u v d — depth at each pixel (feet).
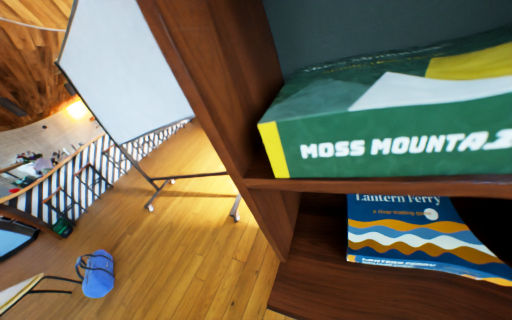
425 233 0.856
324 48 0.985
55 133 11.828
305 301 1.024
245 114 0.704
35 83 6.343
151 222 5.386
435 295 0.701
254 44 0.789
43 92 7.432
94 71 3.034
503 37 0.364
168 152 11.202
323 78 0.634
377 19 0.726
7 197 5.350
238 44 0.650
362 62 0.675
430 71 0.360
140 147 11.882
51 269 5.075
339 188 0.495
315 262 1.224
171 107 3.233
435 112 0.256
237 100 0.646
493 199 0.919
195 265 3.491
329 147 0.427
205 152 8.583
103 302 3.204
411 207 1.044
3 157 9.110
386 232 1.006
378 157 0.388
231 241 3.712
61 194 7.772
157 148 13.189
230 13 0.590
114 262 4.342
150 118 3.622
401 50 0.691
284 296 1.103
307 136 0.430
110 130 4.457
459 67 0.317
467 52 0.376
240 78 0.666
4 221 8.491
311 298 1.026
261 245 3.370
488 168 0.272
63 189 7.898
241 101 0.674
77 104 13.475
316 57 1.047
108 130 4.491
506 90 0.198
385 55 0.679
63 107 11.943
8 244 7.867
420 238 0.853
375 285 0.912
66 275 4.463
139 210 6.341
